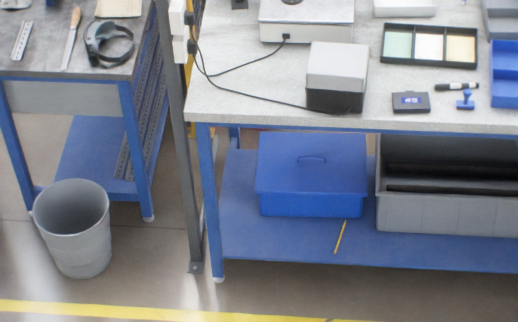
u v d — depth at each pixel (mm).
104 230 3556
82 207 3719
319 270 3662
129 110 3410
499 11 3193
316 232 3575
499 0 3272
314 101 2921
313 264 3682
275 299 3581
